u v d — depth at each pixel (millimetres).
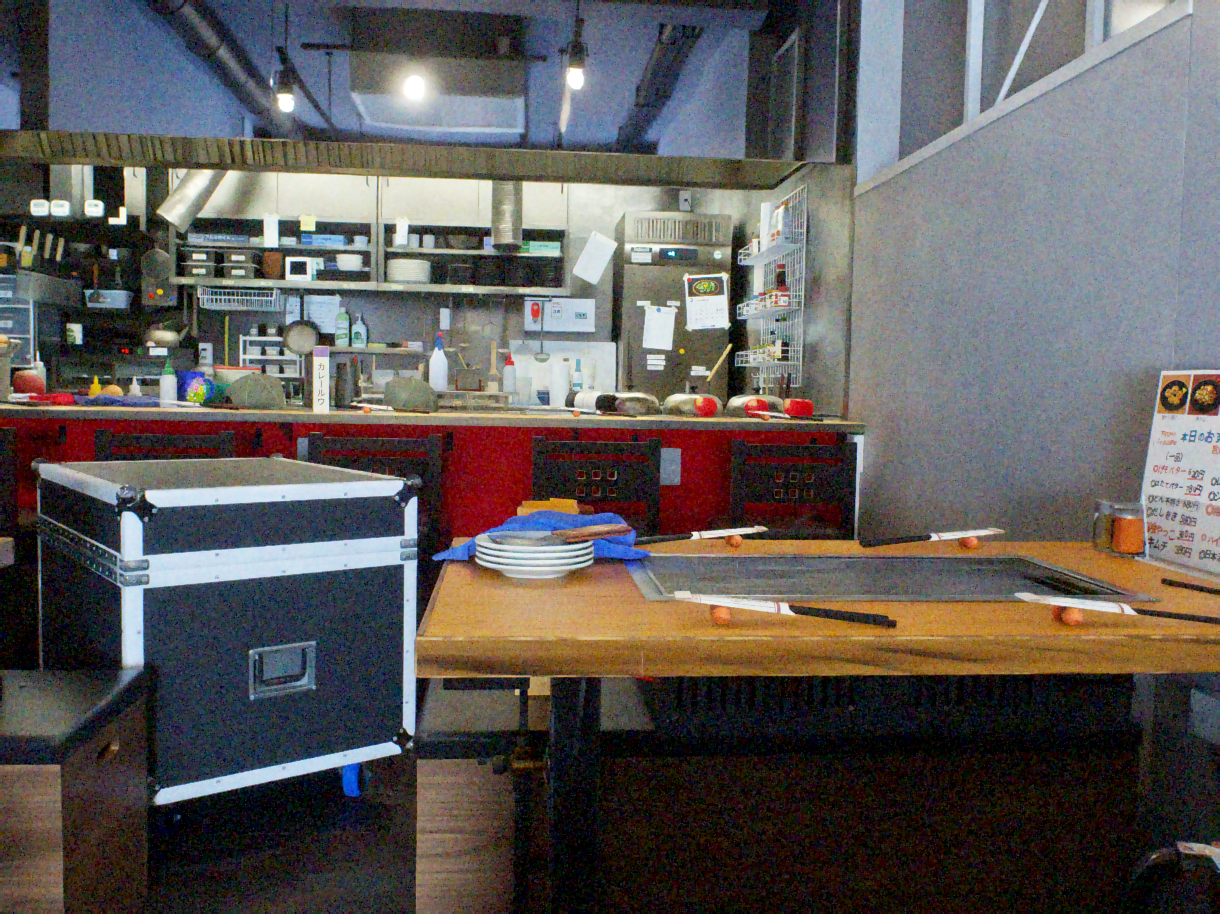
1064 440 2148
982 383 2528
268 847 2184
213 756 2087
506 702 1773
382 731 2315
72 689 1794
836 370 4238
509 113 3370
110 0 3234
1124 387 1939
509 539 1438
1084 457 2071
